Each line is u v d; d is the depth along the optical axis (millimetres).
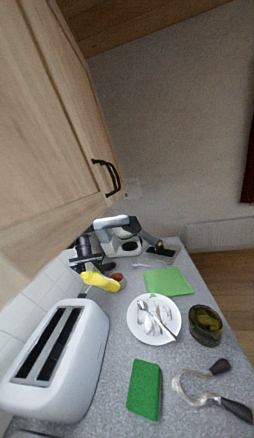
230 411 283
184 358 375
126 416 301
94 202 314
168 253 828
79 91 411
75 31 757
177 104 1025
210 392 303
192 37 843
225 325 431
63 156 243
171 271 692
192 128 1099
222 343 390
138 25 789
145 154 1238
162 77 952
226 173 1266
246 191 1285
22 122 168
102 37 816
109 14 710
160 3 706
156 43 869
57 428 303
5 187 130
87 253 479
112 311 549
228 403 284
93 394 333
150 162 1272
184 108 1034
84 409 304
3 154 135
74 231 211
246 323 1022
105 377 368
